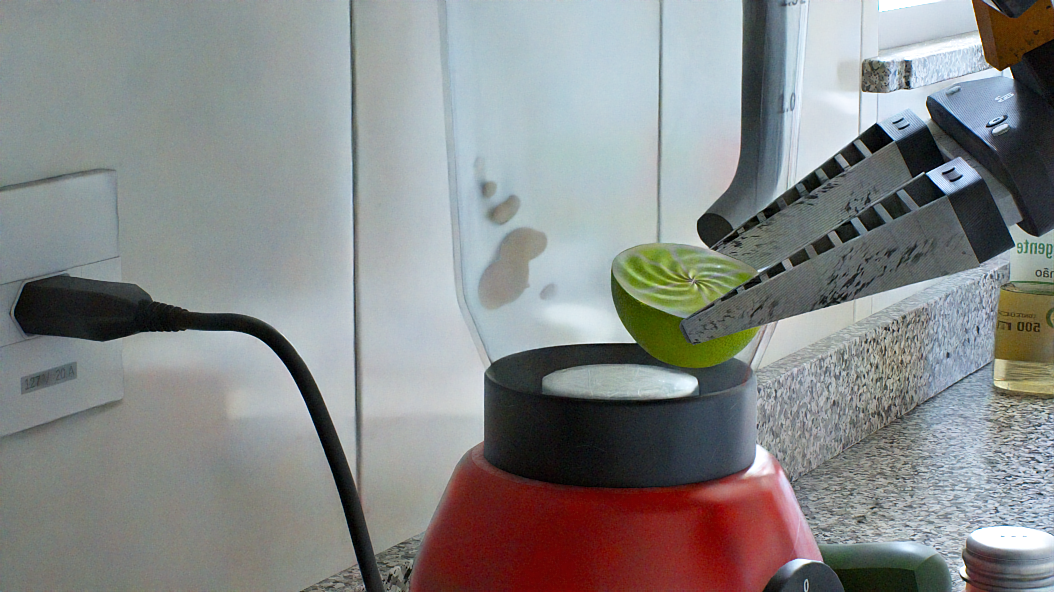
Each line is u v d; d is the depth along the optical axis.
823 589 0.880
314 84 0.976
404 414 1.063
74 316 0.802
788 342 1.464
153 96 0.882
